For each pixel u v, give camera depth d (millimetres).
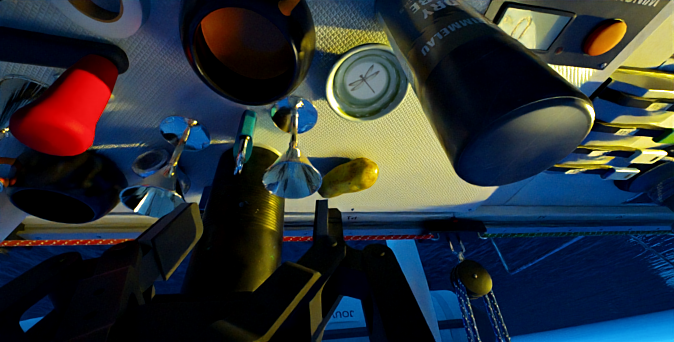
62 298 92
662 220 733
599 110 366
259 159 340
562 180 585
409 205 522
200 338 58
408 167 429
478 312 1406
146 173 320
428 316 661
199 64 207
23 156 308
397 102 301
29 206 331
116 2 222
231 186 305
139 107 300
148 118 312
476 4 248
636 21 272
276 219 309
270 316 66
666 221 733
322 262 92
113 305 69
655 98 345
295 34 198
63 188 306
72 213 365
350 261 100
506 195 614
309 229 551
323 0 234
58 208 360
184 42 194
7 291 81
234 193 298
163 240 113
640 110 360
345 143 374
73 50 227
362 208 517
